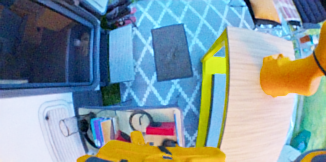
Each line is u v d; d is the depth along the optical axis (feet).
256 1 1.645
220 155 0.376
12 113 0.493
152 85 3.822
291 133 2.444
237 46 1.149
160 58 3.755
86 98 2.191
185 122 3.593
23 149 0.490
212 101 2.734
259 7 1.637
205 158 0.359
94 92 2.489
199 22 3.511
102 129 1.306
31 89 0.913
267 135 1.014
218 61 2.937
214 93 2.651
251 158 1.051
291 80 0.558
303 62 0.397
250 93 1.111
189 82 3.582
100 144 1.368
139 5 3.961
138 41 3.934
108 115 1.575
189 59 3.576
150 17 3.855
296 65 0.492
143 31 3.905
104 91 4.197
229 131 1.158
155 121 1.472
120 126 1.580
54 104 1.344
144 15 3.903
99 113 1.662
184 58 3.600
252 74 1.107
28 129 0.720
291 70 0.558
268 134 1.011
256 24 1.918
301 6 1.002
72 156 1.412
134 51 3.963
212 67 2.974
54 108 1.325
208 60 2.997
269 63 0.935
